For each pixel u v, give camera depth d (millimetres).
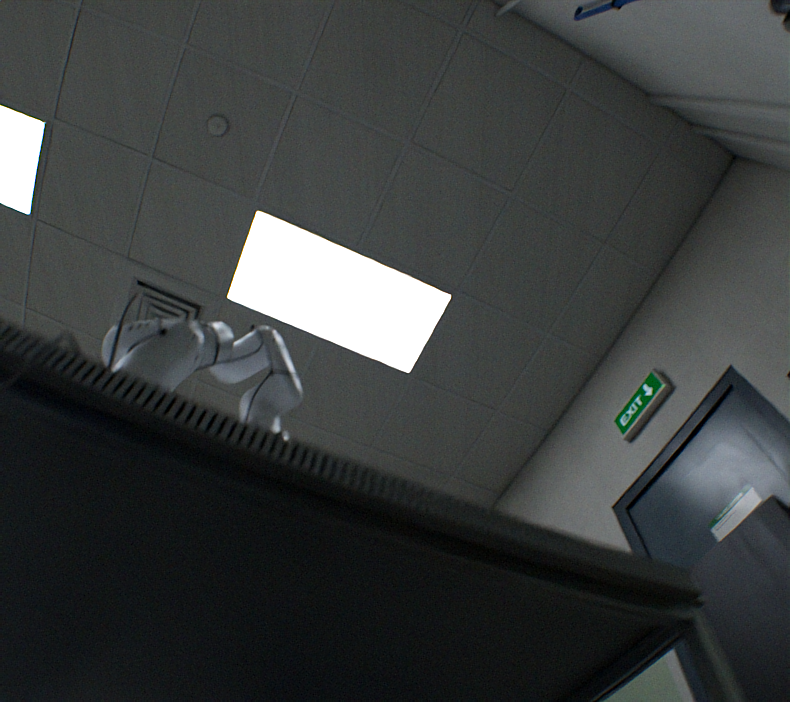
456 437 3253
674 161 2440
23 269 2736
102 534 640
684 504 2002
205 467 549
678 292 2526
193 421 544
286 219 2609
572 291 2786
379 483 596
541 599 689
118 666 812
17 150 2406
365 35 2206
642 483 2274
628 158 2443
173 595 697
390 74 2288
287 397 1084
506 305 2830
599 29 1755
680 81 1806
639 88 2279
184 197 2559
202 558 655
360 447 3296
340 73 2286
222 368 1106
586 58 2226
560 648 754
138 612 724
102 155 2448
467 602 691
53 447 571
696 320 2321
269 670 790
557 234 2638
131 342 812
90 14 2122
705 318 2265
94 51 2206
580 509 2616
